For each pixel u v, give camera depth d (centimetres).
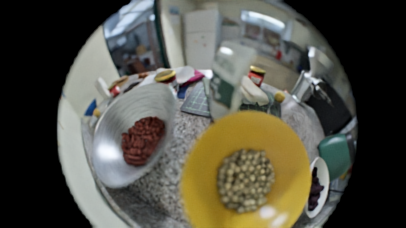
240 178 11.3
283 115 22.2
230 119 11.1
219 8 55.1
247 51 5.8
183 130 19.2
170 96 13.3
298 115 22.8
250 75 26.1
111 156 10.0
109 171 7.1
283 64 92.8
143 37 122.2
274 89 30.7
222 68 9.3
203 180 9.8
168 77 19.1
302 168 7.4
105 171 6.5
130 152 12.3
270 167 11.4
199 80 31.0
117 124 13.8
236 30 101.0
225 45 9.5
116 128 13.5
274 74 122.2
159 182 13.2
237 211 8.3
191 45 113.0
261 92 21.9
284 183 9.1
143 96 15.9
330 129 39.7
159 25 50.0
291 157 9.8
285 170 10.1
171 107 13.6
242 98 21.5
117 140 13.1
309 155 14.4
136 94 15.1
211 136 10.5
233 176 13.1
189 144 17.5
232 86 9.5
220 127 10.9
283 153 11.1
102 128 10.0
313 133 18.4
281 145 11.4
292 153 9.7
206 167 10.8
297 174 7.8
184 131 19.1
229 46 8.6
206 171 10.7
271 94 27.6
